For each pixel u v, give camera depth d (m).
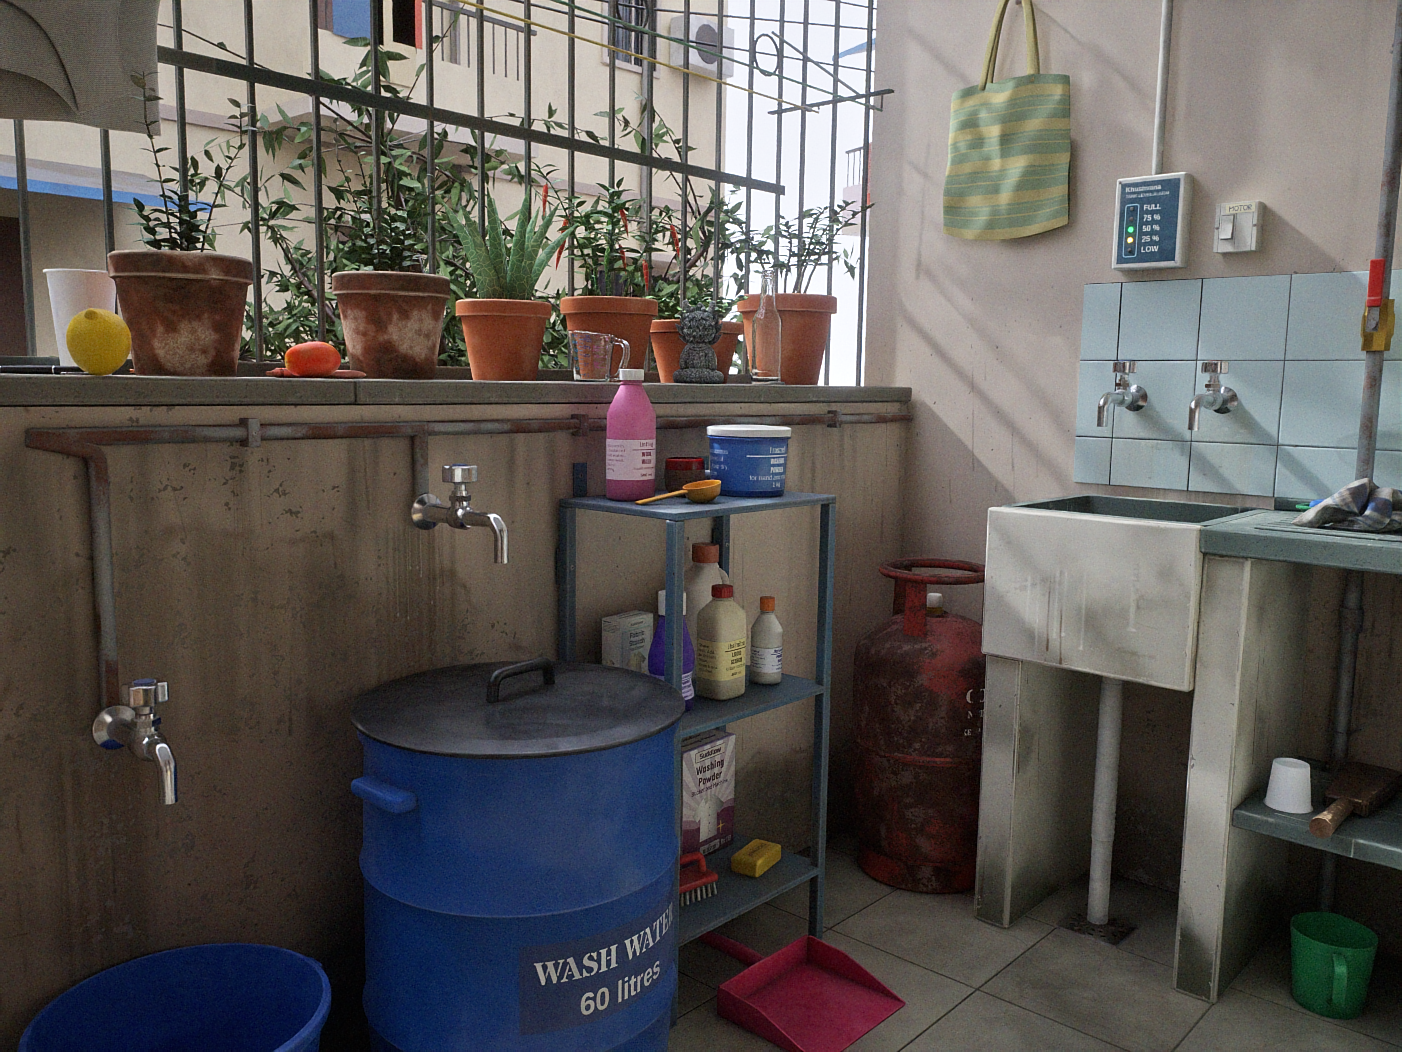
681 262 2.507
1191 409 1.989
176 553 1.373
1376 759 1.982
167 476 1.356
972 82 2.388
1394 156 1.841
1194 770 1.820
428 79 1.987
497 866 1.309
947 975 1.912
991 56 2.314
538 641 1.814
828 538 1.925
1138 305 2.190
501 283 1.883
